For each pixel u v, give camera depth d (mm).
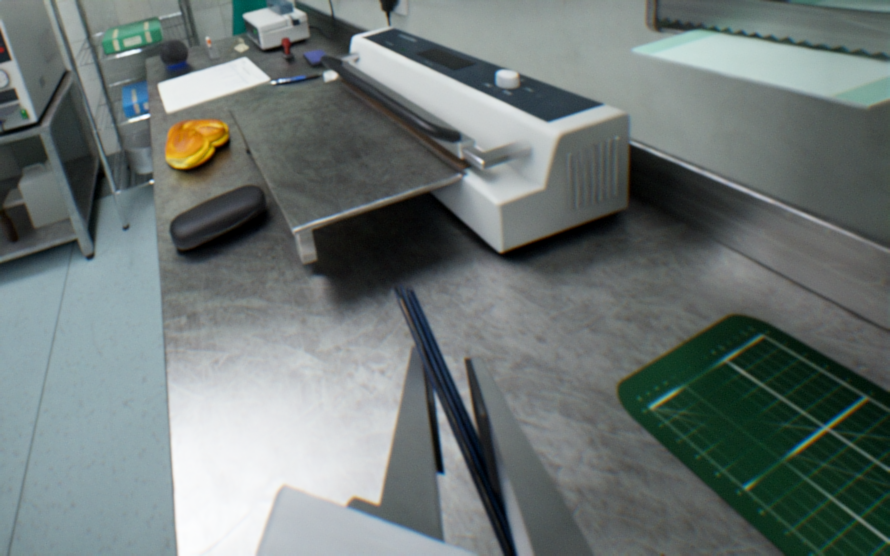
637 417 319
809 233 367
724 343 351
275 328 451
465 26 737
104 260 1761
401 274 480
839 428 291
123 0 2258
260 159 617
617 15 488
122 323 1454
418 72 661
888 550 242
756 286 389
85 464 1082
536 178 463
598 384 346
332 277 495
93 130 1791
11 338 1494
